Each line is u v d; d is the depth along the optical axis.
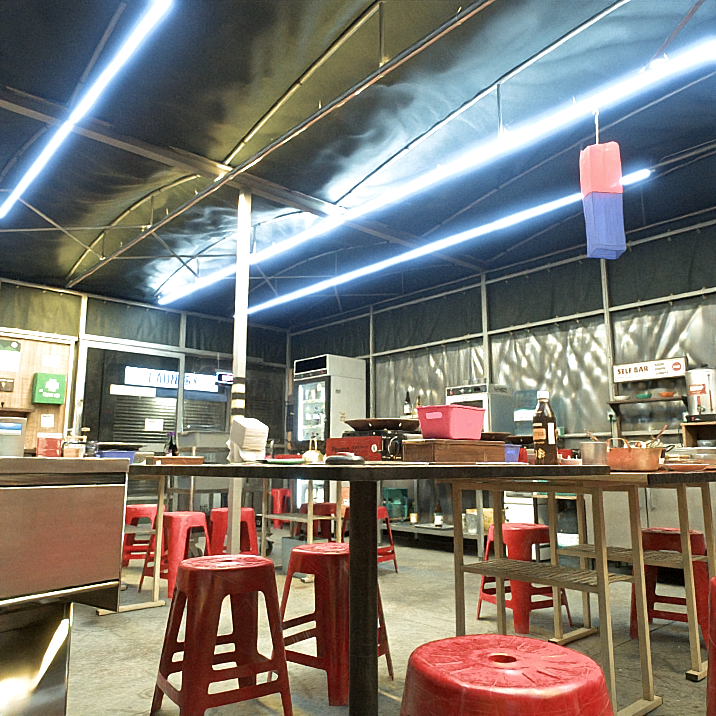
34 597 1.066
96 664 2.333
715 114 3.867
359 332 7.262
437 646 1.026
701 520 3.664
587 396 5.011
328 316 7.658
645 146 4.234
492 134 3.888
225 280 6.758
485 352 5.765
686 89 3.732
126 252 5.956
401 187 4.074
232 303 7.594
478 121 3.838
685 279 4.563
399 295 6.742
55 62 3.061
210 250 6.197
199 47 2.946
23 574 1.052
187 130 3.546
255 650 2.048
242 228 4.054
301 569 2.116
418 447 1.525
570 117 3.809
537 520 4.618
